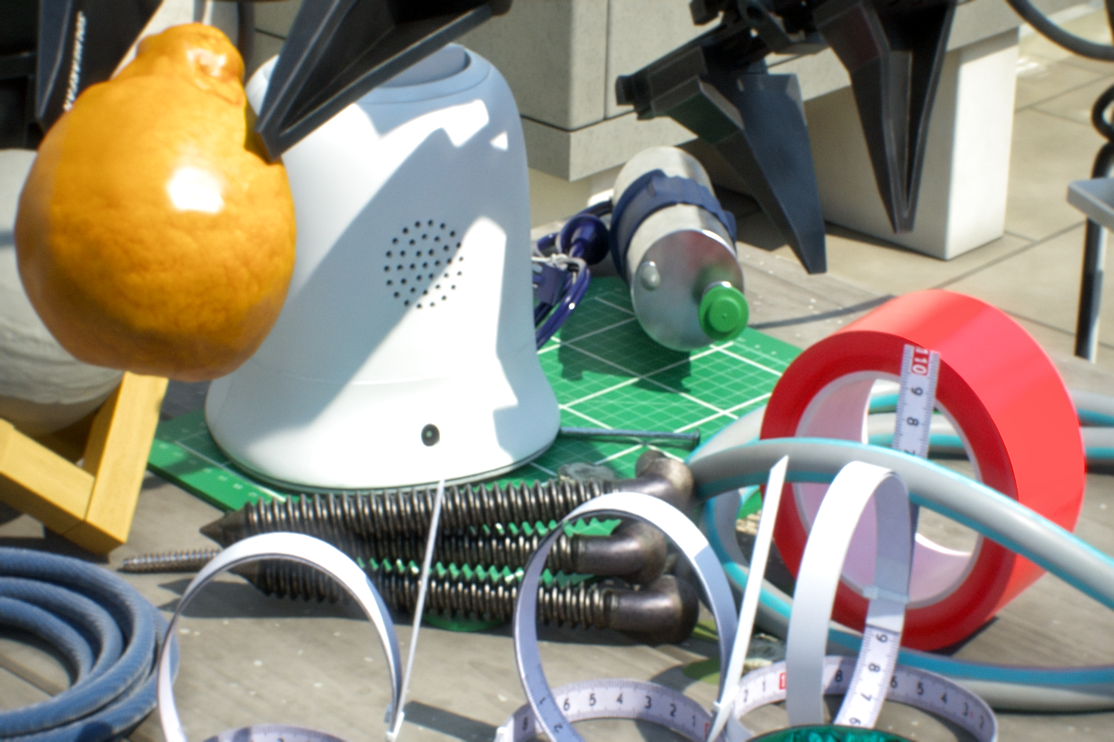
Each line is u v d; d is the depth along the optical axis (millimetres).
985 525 979
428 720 999
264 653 1040
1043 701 1012
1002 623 1080
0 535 1119
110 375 1087
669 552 1125
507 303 1161
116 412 1108
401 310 1135
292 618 1065
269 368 1155
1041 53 4817
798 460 1007
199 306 690
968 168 3872
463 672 1032
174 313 688
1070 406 1042
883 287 3798
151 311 687
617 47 3198
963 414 1011
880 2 1036
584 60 3160
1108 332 3678
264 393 1159
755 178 1086
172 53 711
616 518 1042
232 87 714
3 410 1070
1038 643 1066
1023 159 4303
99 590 1036
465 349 1151
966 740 999
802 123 1113
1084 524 1161
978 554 1024
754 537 1140
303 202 1125
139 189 684
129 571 1095
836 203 3996
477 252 1143
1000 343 1034
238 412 1174
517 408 1173
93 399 1088
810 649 940
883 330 1024
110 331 691
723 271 1253
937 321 1034
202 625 1057
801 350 1309
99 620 1023
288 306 1140
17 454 1073
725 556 1087
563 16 3140
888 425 1202
